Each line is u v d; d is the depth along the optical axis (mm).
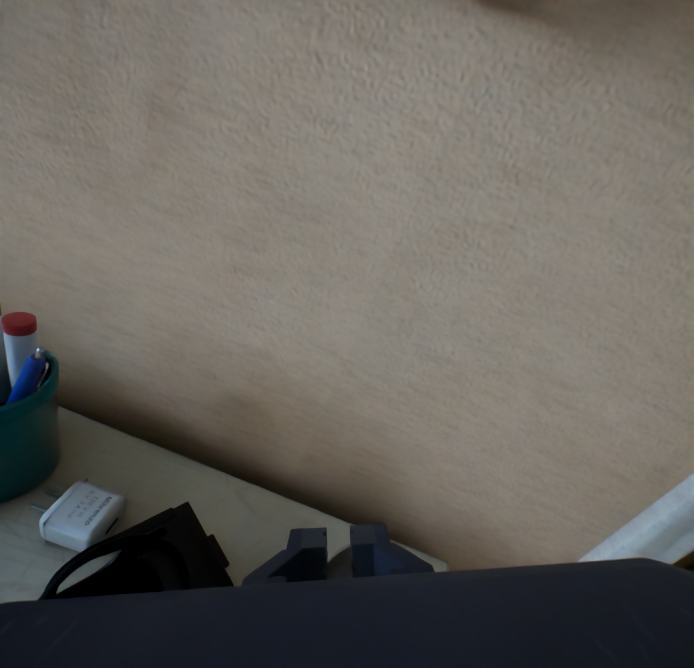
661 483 297
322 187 235
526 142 205
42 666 73
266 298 280
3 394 268
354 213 239
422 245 241
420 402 300
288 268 265
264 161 234
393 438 323
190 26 207
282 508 340
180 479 328
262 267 268
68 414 341
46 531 247
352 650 74
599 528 331
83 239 283
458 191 223
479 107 202
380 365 290
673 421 270
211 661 73
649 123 192
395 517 372
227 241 264
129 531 231
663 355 248
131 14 209
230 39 207
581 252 227
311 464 356
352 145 221
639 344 247
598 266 229
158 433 374
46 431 265
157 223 266
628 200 210
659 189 205
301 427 336
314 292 271
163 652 76
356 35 196
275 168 235
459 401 293
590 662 70
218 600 90
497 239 232
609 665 69
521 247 232
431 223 234
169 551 234
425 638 77
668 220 211
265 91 216
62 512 251
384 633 78
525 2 179
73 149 251
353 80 206
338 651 74
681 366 250
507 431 299
